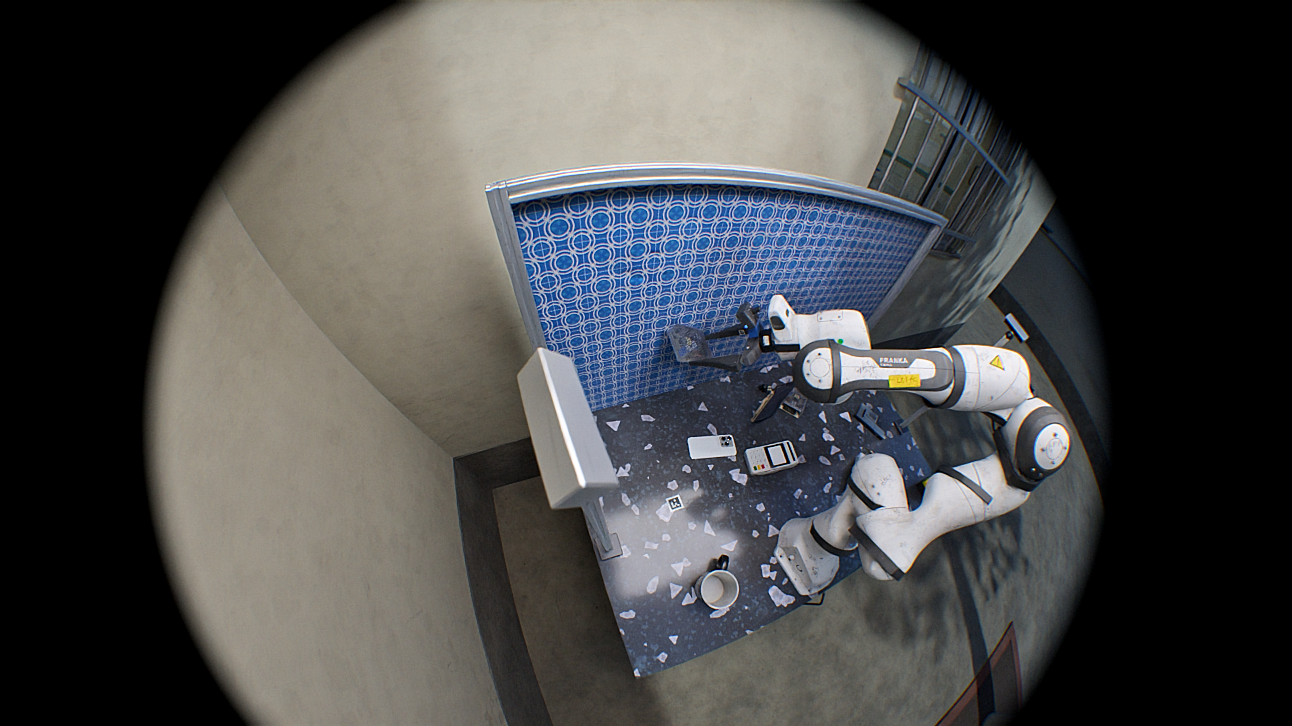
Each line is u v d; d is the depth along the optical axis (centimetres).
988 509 28.7
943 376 30.3
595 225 44.7
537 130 38.6
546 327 60.9
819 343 41.6
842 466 87.7
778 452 85.7
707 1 20.4
